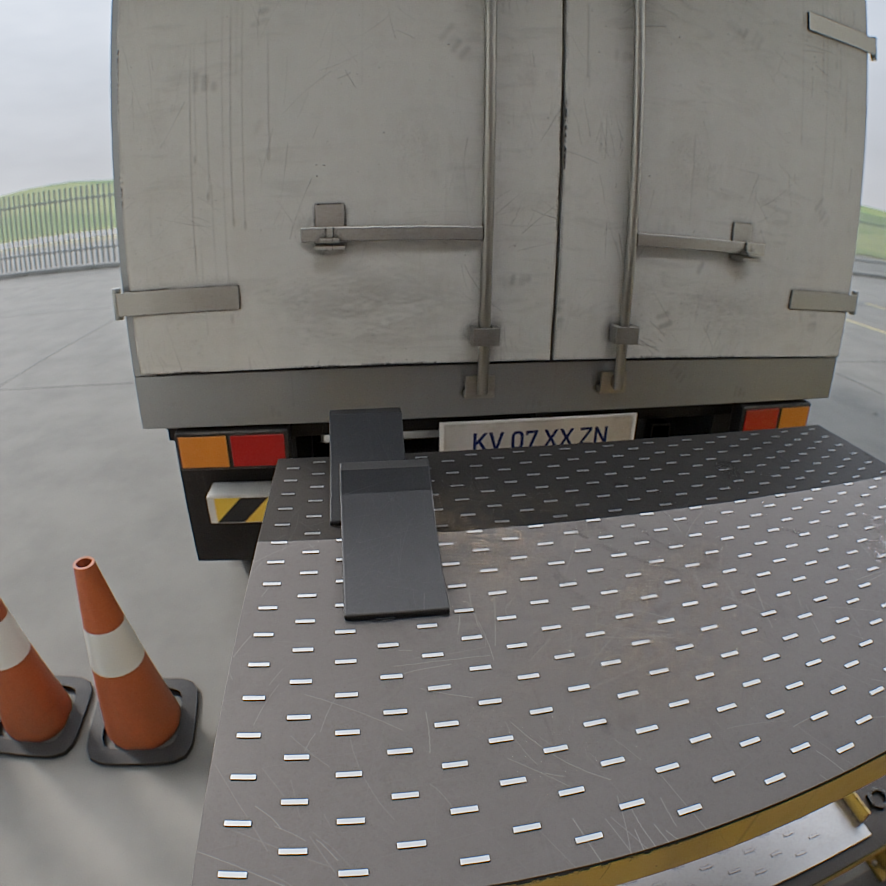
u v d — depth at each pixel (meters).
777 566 0.657
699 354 1.336
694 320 1.302
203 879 0.302
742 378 1.415
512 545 0.732
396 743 0.438
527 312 1.237
